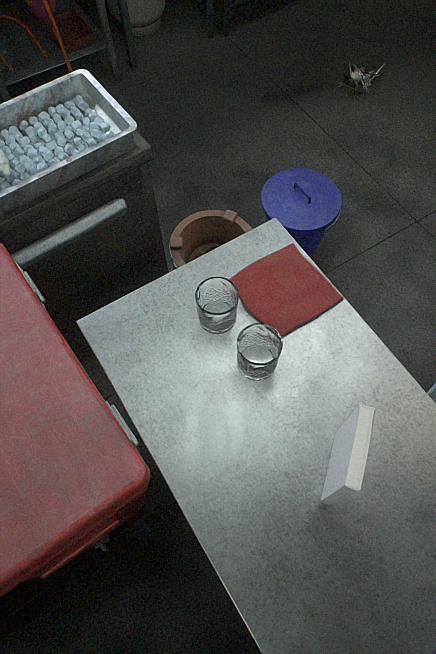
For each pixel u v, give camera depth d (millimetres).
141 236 1460
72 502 767
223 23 2659
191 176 2262
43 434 816
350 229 2119
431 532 836
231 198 2201
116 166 1175
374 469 884
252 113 2449
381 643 764
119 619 1468
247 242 1112
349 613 782
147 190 1323
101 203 1253
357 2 2868
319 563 815
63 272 1364
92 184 1171
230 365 977
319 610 785
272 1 2877
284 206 1815
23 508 763
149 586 1507
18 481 782
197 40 2715
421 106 2465
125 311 1034
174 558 1542
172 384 960
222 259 1092
